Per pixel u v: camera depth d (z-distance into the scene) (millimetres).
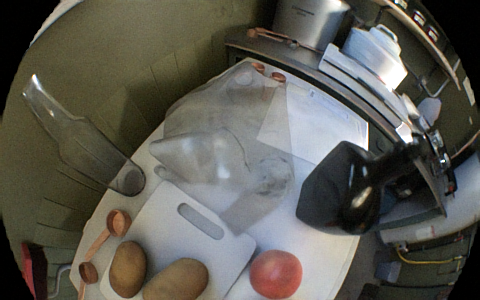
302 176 283
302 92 396
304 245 229
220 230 232
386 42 243
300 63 400
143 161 267
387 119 340
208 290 176
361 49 336
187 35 314
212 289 177
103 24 101
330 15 300
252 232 235
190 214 238
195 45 370
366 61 350
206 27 344
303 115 349
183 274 148
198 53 406
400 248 655
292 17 375
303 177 283
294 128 328
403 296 379
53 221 151
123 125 319
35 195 91
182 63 380
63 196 187
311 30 390
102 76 186
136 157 269
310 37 421
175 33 276
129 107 308
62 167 173
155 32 226
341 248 227
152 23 199
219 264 196
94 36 105
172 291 130
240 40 435
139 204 233
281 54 409
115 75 216
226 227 220
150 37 226
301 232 239
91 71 153
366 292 767
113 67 198
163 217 216
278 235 235
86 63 130
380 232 947
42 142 100
